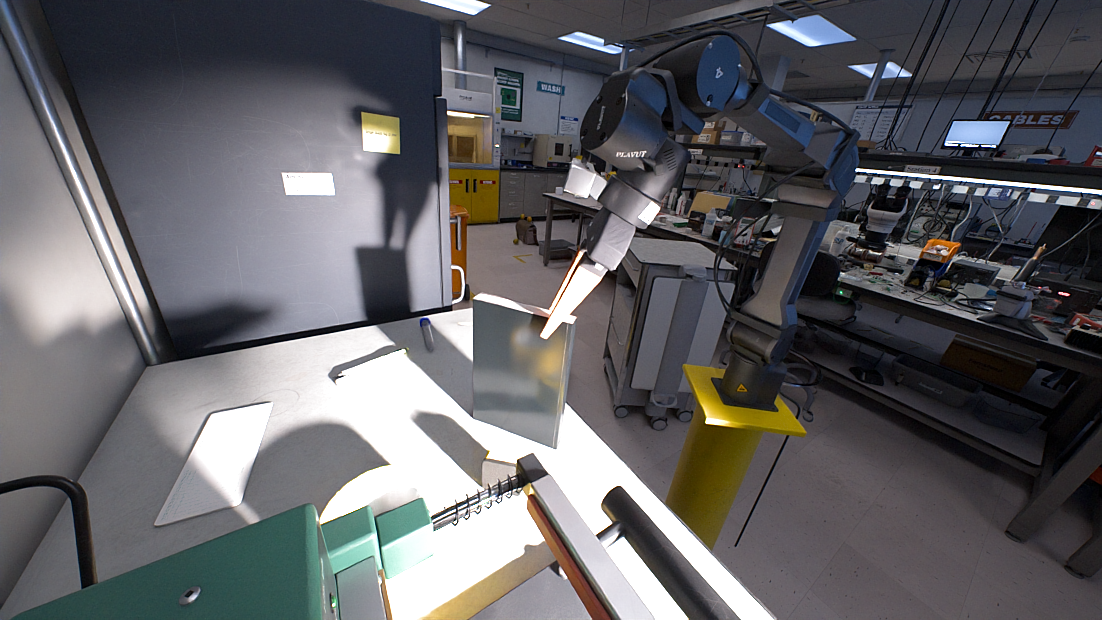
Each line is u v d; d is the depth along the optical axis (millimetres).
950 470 1703
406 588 332
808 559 1264
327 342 714
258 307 709
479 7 4200
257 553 136
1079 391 1791
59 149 480
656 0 3587
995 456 1610
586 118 326
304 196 682
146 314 660
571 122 6586
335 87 645
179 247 612
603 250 345
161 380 574
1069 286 1445
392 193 765
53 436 404
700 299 1456
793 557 1267
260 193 644
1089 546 1236
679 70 315
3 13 419
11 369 367
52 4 456
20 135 434
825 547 1309
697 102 320
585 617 321
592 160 6229
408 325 803
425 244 846
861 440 1846
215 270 651
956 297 1600
